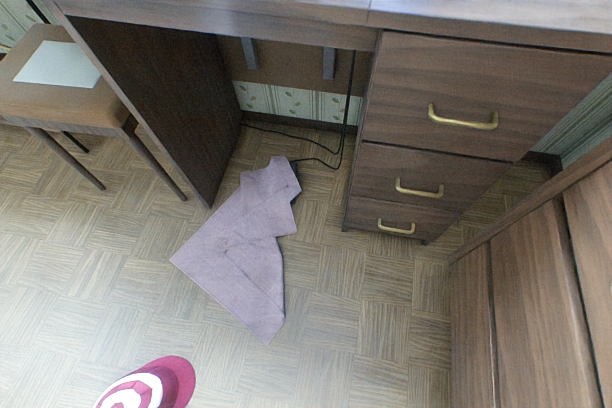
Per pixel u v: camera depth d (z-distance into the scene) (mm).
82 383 843
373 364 864
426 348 882
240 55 954
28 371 856
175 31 717
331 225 1053
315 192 1110
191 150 880
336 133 1229
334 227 1050
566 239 460
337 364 864
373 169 642
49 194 1106
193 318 918
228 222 1056
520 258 546
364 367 860
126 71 590
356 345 886
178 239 1030
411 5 351
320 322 914
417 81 426
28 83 710
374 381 845
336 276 975
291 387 839
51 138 861
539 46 360
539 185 1123
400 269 985
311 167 1158
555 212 479
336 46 420
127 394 737
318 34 409
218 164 1079
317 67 943
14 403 822
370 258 1001
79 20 480
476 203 1090
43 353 876
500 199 1098
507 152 521
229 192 1110
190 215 1069
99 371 856
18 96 692
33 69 730
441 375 851
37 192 1110
